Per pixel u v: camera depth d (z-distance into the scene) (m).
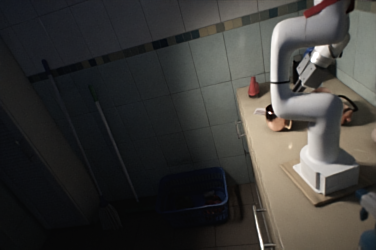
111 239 1.808
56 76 1.552
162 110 1.620
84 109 1.667
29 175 1.655
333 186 0.668
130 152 1.839
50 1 1.314
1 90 1.369
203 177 1.915
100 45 1.420
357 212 0.627
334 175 0.650
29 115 1.526
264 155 0.905
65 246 1.871
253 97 1.319
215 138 1.706
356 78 1.072
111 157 1.882
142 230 1.800
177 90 1.533
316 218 0.643
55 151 1.683
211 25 1.312
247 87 1.447
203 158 1.811
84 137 1.798
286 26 0.603
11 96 1.425
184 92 1.536
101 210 1.810
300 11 1.241
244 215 1.672
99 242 1.815
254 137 1.015
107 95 1.594
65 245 1.879
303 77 0.839
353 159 0.670
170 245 1.631
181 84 1.509
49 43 1.439
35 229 1.906
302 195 0.715
